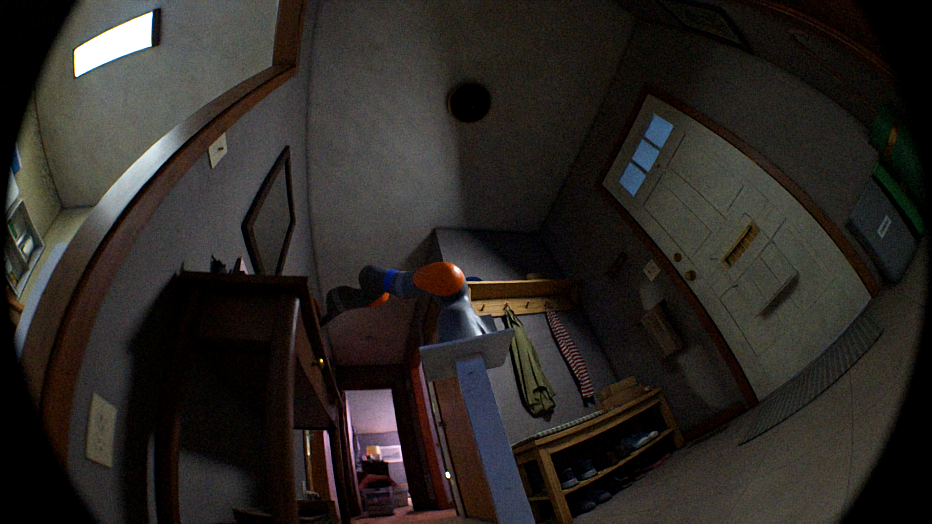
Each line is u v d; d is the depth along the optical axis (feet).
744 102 3.236
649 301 5.733
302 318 1.986
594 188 7.558
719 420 3.470
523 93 6.460
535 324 7.087
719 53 3.434
